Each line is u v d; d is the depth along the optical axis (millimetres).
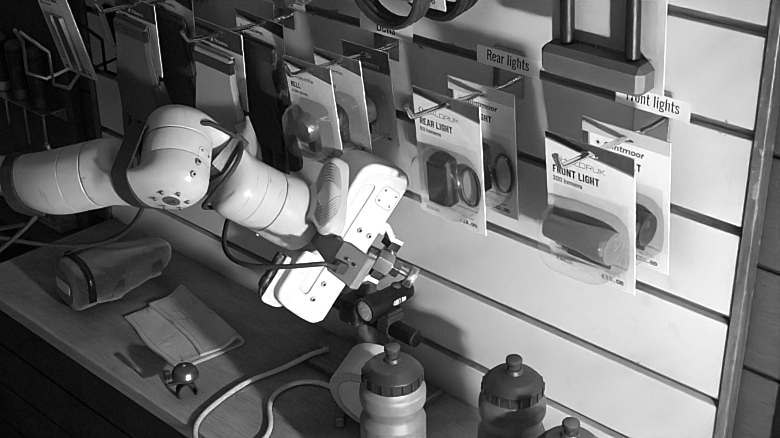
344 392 1452
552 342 1368
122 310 1721
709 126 1129
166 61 1629
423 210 1311
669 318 1236
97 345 1638
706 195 1152
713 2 1076
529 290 1365
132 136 1182
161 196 1167
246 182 1217
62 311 1720
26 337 2469
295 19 1490
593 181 1109
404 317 1541
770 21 1038
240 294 1758
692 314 1213
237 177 1219
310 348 1604
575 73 1101
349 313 1482
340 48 1451
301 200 1259
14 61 1974
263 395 1528
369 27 1398
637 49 1061
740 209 1130
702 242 1174
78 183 1195
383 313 1417
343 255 1212
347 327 1635
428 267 1475
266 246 1705
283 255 1315
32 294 1765
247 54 1489
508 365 1249
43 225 2100
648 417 1303
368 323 1415
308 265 1170
